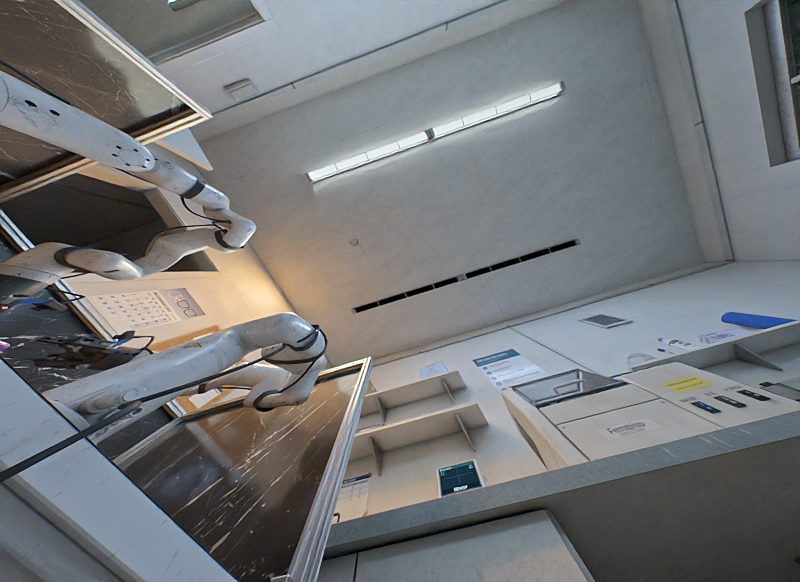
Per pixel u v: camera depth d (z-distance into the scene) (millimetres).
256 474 428
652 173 1926
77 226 1744
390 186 1947
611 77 1772
